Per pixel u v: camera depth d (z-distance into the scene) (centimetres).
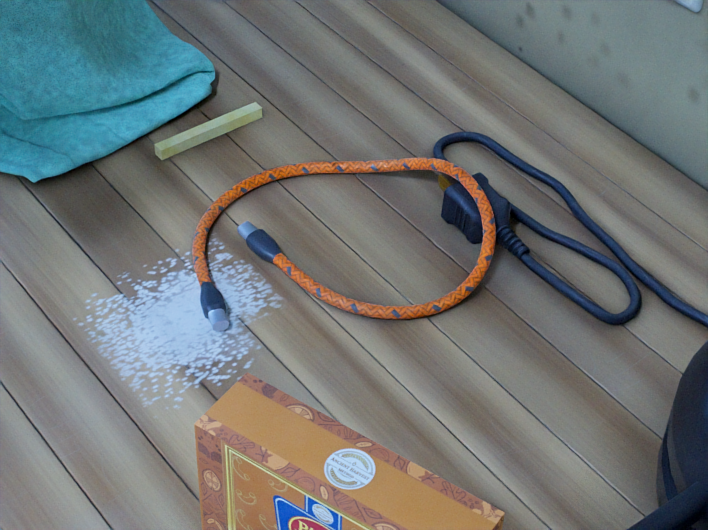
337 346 79.3
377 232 86.6
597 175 91.4
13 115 92.8
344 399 76.4
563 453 74.0
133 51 95.6
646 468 73.4
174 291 82.2
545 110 96.5
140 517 70.2
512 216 88.1
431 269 84.3
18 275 82.8
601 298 82.8
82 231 85.9
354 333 80.1
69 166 89.3
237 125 93.9
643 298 82.9
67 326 79.9
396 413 75.7
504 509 71.2
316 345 79.3
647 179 91.2
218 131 93.0
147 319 80.4
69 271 83.2
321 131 94.0
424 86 98.2
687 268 85.0
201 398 76.1
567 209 88.8
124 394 76.2
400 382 77.5
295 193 89.2
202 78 95.3
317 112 95.6
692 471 63.0
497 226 84.7
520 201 89.2
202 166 90.9
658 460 69.1
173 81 94.8
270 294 82.3
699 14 85.5
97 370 77.4
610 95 95.2
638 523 60.7
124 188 89.0
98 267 83.7
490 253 82.7
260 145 92.7
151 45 97.4
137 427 74.5
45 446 73.3
